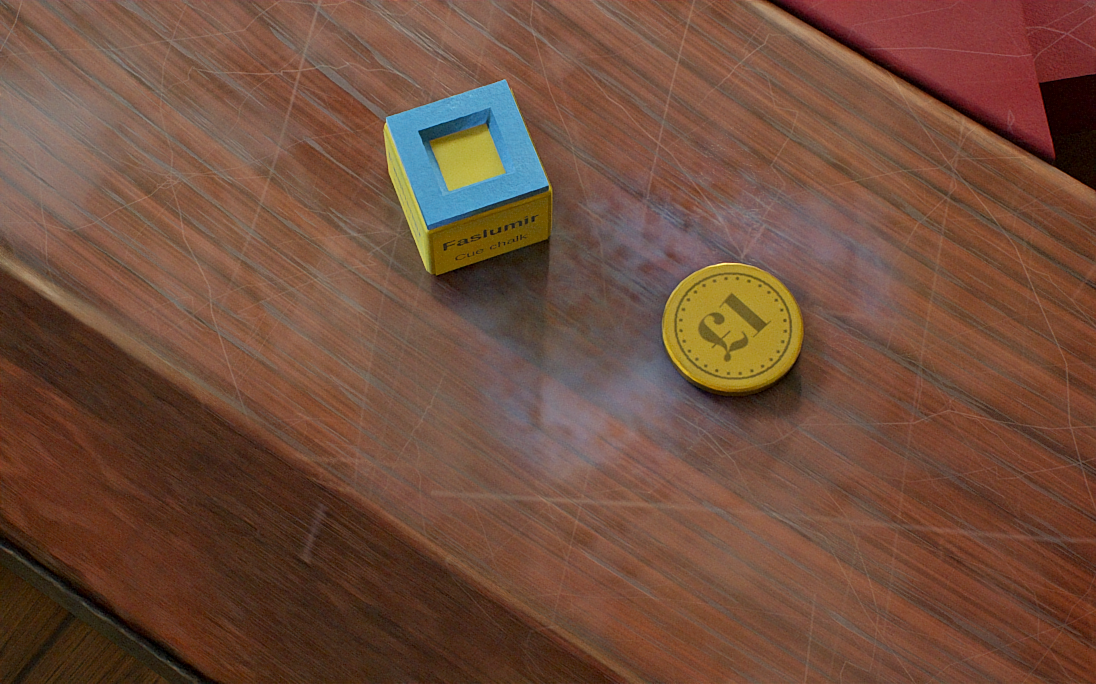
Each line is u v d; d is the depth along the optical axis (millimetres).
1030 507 389
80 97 419
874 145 414
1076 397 396
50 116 417
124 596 867
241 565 686
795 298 403
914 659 379
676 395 397
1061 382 397
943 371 398
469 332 401
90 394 446
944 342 400
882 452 393
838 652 380
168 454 447
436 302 403
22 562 928
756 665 379
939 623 381
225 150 415
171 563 753
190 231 409
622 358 399
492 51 422
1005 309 402
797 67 420
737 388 393
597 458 392
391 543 397
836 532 387
